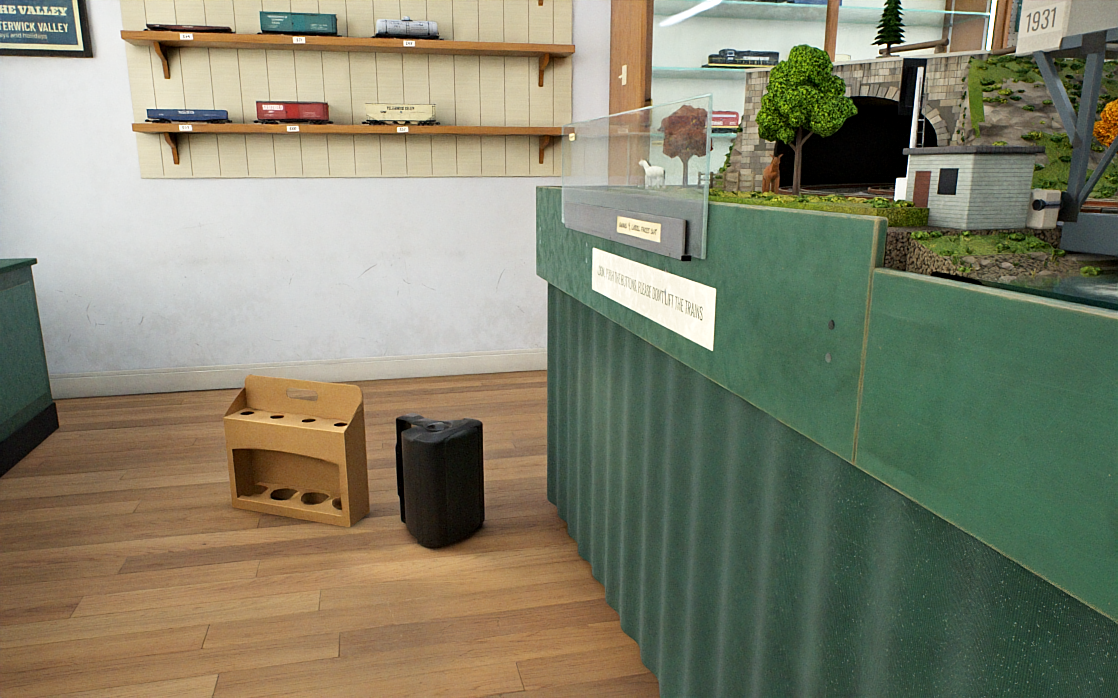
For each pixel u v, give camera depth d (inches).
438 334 130.53
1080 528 18.28
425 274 127.76
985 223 26.06
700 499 41.78
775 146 64.87
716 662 41.90
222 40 107.53
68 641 57.83
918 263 24.97
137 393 121.60
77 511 79.83
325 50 115.59
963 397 21.67
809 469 31.51
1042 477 19.25
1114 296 19.45
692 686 44.31
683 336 40.77
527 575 67.00
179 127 108.81
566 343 69.73
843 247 26.72
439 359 130.98
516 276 131.19
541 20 122.19
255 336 124.08
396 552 71.10
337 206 122.30
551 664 54.96
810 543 31.81
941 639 24.57
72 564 69.10
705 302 37.84
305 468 80.69
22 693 52.08
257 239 120.81
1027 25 27.24
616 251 50.85
